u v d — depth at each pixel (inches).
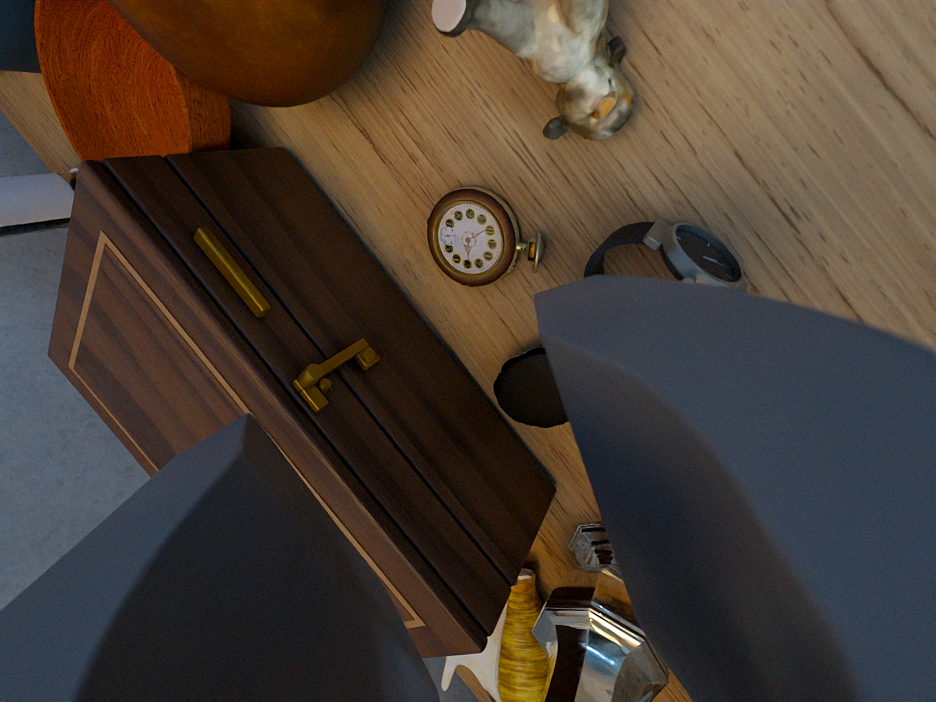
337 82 7.46
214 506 2.06
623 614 8.46
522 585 11.68
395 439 8.30
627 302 2.26
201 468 2.43
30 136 15.33
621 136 7.25
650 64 6.70
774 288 7.12
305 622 2.38
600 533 10.55
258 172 9.32
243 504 2.26
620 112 6.42
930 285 6.27
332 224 10.02
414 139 8.92
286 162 10.03
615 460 2.17
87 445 13.43
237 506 2.21
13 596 11.17
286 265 8.61
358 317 9.16
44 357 13.77
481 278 9.05
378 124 9.15
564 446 10.23
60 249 15.48
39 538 11.91
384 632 3.16
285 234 8.98
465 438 9.45
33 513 12.05
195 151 9.01
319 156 10.14
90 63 10.45
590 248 8.19
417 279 10.25
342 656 2.58
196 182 8.19
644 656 8.16
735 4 6.03
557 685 7.98
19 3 10.25
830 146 6.16
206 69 6.55
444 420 9.31
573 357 2.02
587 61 5.83
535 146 7.92
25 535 11.77
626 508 2.38
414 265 10.14
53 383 13.61
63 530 12.26
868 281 6.56
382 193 9.77
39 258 14.94
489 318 9.79
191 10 5.70
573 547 11.18
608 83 6.07
